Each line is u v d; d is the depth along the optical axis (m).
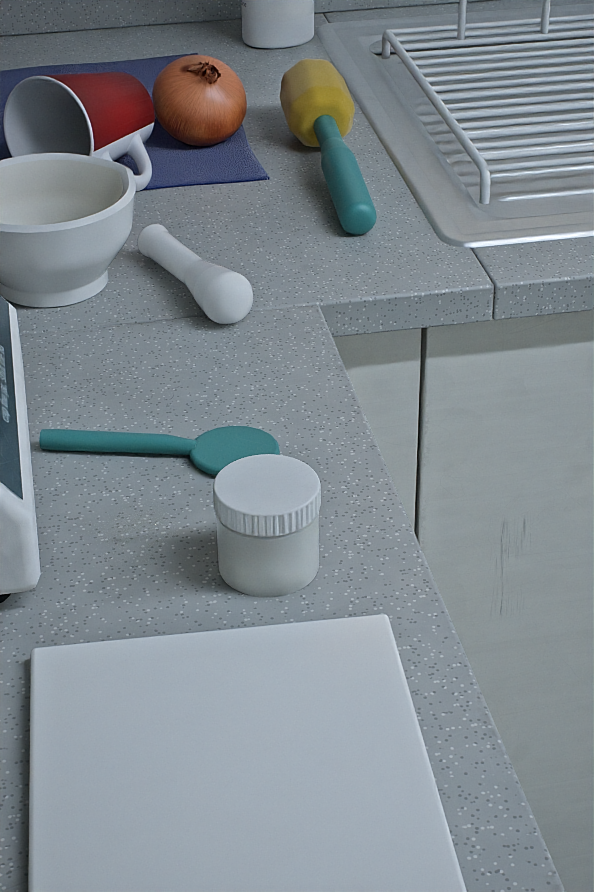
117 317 1.071
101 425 0.957
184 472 0.914
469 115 1.291
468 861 0.668
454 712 0.744
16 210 1.127
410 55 1.412
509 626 1.312
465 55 1.497
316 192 1.237
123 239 1.072
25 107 1.248
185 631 0.795
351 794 0.687
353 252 1.149
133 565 0.841
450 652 0.779
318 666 0.757
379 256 1.143
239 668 0.757
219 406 0.974
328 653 0.765
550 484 1.237
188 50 1.514
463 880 0.648
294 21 1.501
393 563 0.840
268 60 1.488
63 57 1.502
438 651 0.780
